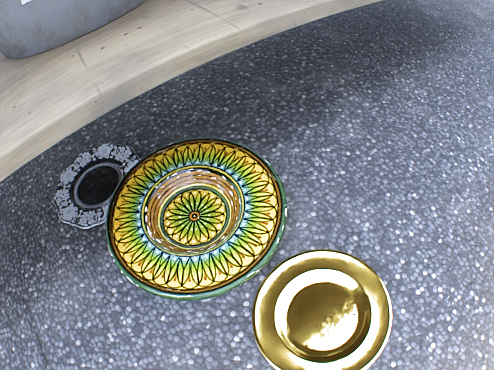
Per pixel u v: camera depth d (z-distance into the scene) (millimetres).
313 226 436
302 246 420
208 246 406
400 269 388
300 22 257
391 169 479
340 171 484
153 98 616
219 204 451
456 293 357
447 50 679
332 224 435
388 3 835
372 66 635
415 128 526
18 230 462
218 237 421
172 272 375
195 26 237
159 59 213
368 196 455
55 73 223
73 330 366
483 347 307
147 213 431
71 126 199
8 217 478
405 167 480
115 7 257
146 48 224
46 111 194
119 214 426
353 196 457
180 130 557
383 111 554
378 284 367
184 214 446
